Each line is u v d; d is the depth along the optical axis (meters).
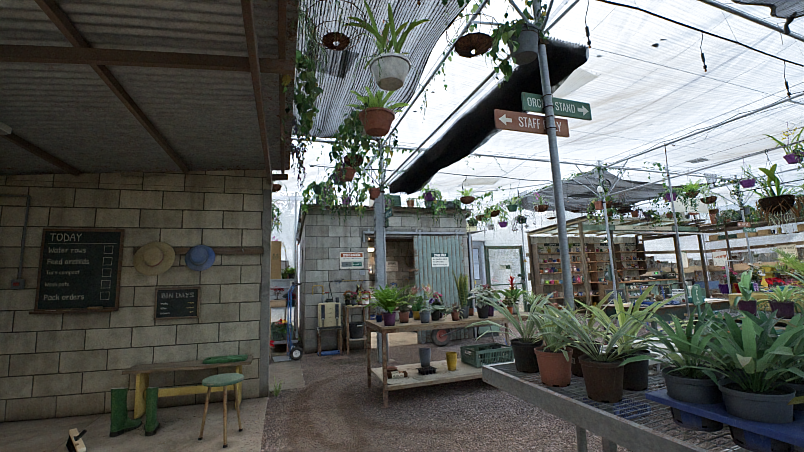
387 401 3.323
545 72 2.104
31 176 3.372
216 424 2.990
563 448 2.375
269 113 2.862
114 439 2.690
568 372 1.192
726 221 9.829
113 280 3.449
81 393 3.232
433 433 2.711
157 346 3.491
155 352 3.477
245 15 1.510
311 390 3.930
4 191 3.282
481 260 10.241
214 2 1.676
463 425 2.845
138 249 3.556
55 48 1.713
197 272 3.711
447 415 3.070
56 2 1.550
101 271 3.429
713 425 0.793
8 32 1.668
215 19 1.788
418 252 6.852
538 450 2.368
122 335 3.412
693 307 3.240
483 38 1.916
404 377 3.595
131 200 3.621
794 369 0.619
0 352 3.085
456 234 7.150
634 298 9.183
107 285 3.426
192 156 3.546
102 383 3.298
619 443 0.858
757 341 0.780
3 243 3.219
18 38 1.704
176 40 1.912
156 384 3.436
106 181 3.574
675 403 0.821
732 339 0.740
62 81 2.106
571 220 9.191
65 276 3.327
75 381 3.232
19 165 3.233
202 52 2.031
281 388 4.014
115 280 3.455
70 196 3.453
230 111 2.761
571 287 1.909
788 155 4.660
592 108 4.603
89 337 3.324
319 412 3.242
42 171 3.425
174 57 1.888
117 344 3.387
